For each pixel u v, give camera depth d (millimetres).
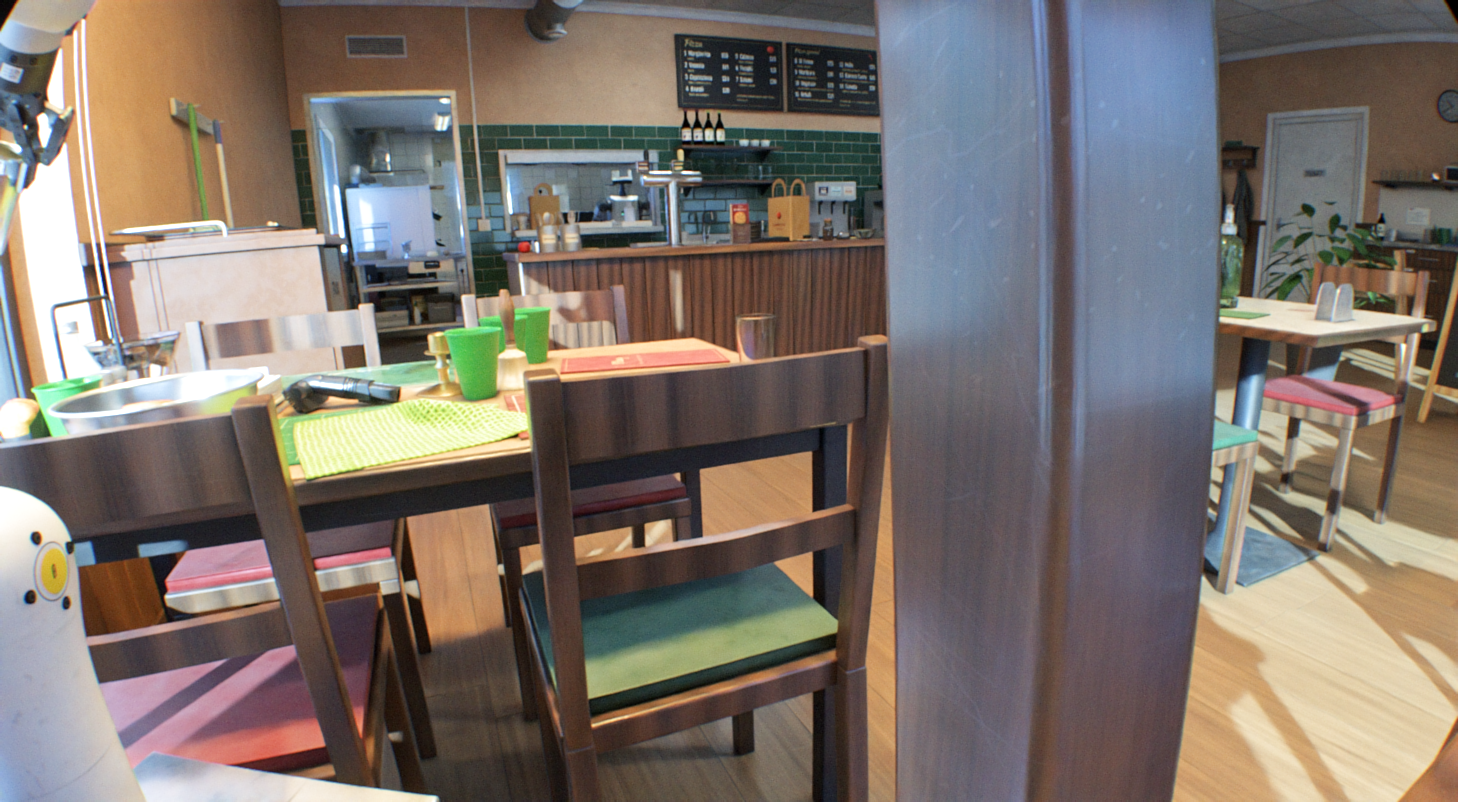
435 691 1552
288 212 4396
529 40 5240
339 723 668
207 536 733
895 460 109
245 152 3301
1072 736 88
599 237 5803
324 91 4767
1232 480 1995
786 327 4063
